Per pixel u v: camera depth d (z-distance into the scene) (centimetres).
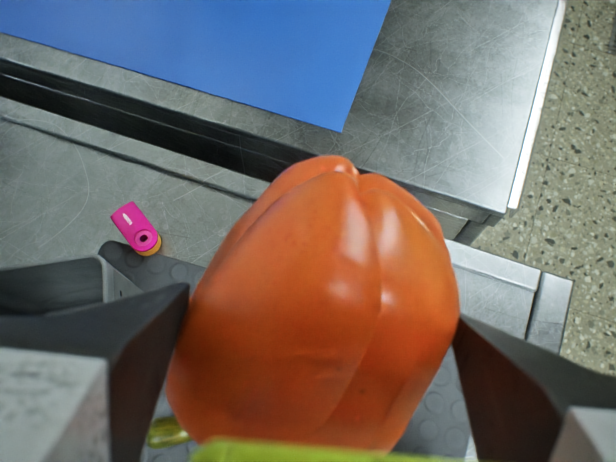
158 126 56.8
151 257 48.7
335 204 12.3
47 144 53.2
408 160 49.1
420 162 49.0
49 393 7.1
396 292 11.9
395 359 12.0
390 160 49.2
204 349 12.2
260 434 12.3
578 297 132.0
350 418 12.4
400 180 48.6
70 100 58.7
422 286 12.0
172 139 58.9
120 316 10.4
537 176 143.0
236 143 53.7
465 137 49.7
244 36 54.1
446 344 12.5
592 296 132.0
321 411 12.3
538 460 8.9
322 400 12.2
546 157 144.7
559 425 8.3
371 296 11.8
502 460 10.2
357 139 50.0
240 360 11.9
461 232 55.9
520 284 46.3
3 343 8.4
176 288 13.3
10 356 7.7
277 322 11.6
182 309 13.5
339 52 53.1
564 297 45.7
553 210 139.7
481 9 54.4
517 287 47.0
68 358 7.9
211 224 49.8
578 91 151.1
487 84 51.5
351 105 51.2
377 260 12.0
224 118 51.2
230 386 12.0
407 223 12.5
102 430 8.1
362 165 49.1
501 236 137.8
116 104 55.2
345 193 12.5
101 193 51.3
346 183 12.7
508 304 46.5
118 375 8.6
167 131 57.2
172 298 12.3
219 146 56.0
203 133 54.3
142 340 9.9
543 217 139.1
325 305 11.6
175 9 55.5
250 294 11.8
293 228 12.2
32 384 7.2
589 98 150.2
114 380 8.4
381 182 14.2
